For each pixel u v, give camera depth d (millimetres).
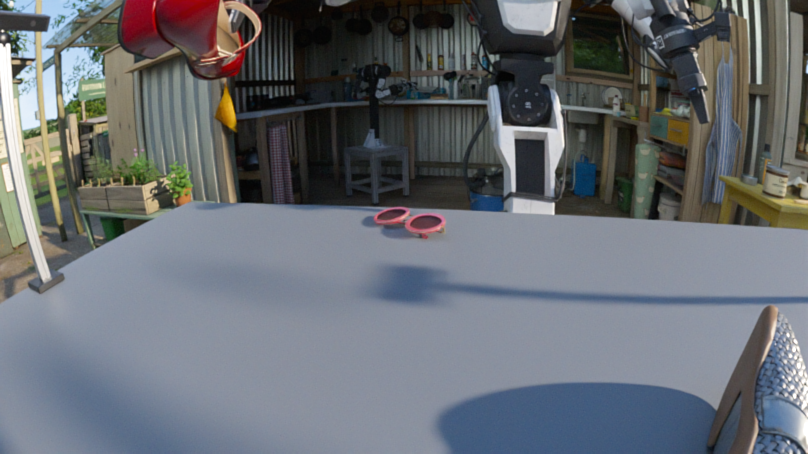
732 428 133
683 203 1711
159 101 1943
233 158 2570
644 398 227
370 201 3408
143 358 275
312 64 4161
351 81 3995
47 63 2113
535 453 200
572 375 270
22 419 157
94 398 209
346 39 3996
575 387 256
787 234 511
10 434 139
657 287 388
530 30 735
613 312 351
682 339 286
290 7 3729
